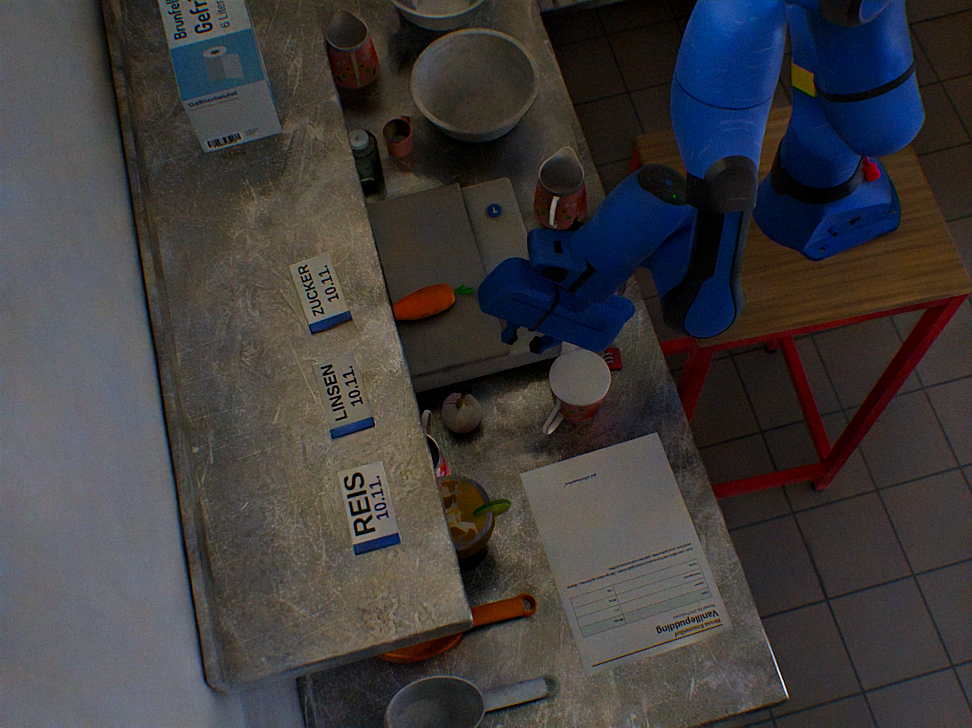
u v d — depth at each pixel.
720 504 2.517
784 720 2.322
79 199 0.966
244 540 1.065
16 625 0.599
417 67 1.808
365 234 1.200
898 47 1.321
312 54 1.303
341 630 1.027
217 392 1.130
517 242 1.700
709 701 1.474
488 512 1.434
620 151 2.915
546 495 1.596
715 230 1.248
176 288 1.181
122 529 0.843
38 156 0.872
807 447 2.565
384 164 1.839
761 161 1.775
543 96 1.884
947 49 3.016
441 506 1.073
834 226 1.669
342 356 1.137
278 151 1.248
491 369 1.647
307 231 1.204
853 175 1.594
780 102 2.962
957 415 2.586
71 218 0.924
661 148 1.792
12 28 0.891
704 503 1.585
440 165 1.834
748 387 2.631
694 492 1.592
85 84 1.106
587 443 1.627
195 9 1.219
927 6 3.078
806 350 2.665
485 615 1.498
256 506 1.079
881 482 2.526
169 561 0.960
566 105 1.875
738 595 1.530
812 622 2.403
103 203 1.053
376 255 1.189
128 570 0.832
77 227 0.936
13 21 0.899
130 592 0.823
